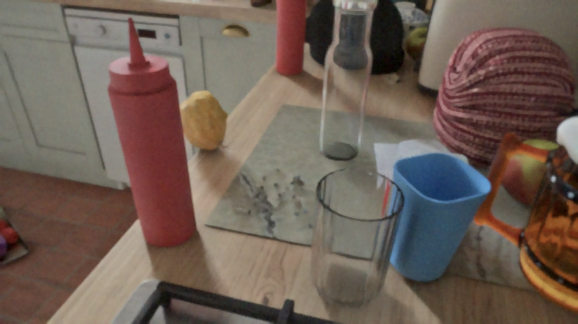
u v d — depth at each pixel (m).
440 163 0.357
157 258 0.380
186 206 0.381
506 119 0.477
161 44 1.425
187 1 1.300
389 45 0.769
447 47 0.655
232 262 0.378
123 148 0.339
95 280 0.356
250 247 0.395
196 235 0.407
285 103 0.673
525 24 0.602
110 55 1.504
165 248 0.391
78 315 0.327
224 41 1.369
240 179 0.486
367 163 0.523
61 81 1.636
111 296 0.343
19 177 2.034
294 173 0.500
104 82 1.576
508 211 0.448
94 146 1.769
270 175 0.495
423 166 0.356
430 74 0.691
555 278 0.330
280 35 0.746
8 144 1.904
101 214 1.817
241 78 1.426
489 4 0.604
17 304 1.412
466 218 0.317
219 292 0.349
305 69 0.810
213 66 1.429
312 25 0.807
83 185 1.993
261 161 0.521
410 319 0.331
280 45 0.756
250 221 0.424
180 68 1.458
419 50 0.825
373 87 0.741
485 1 0.604
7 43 1.595
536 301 0.350
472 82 0.496
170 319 0.319
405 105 0.679
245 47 1.361
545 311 0.341
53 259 1.588
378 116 0.642
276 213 0.436
